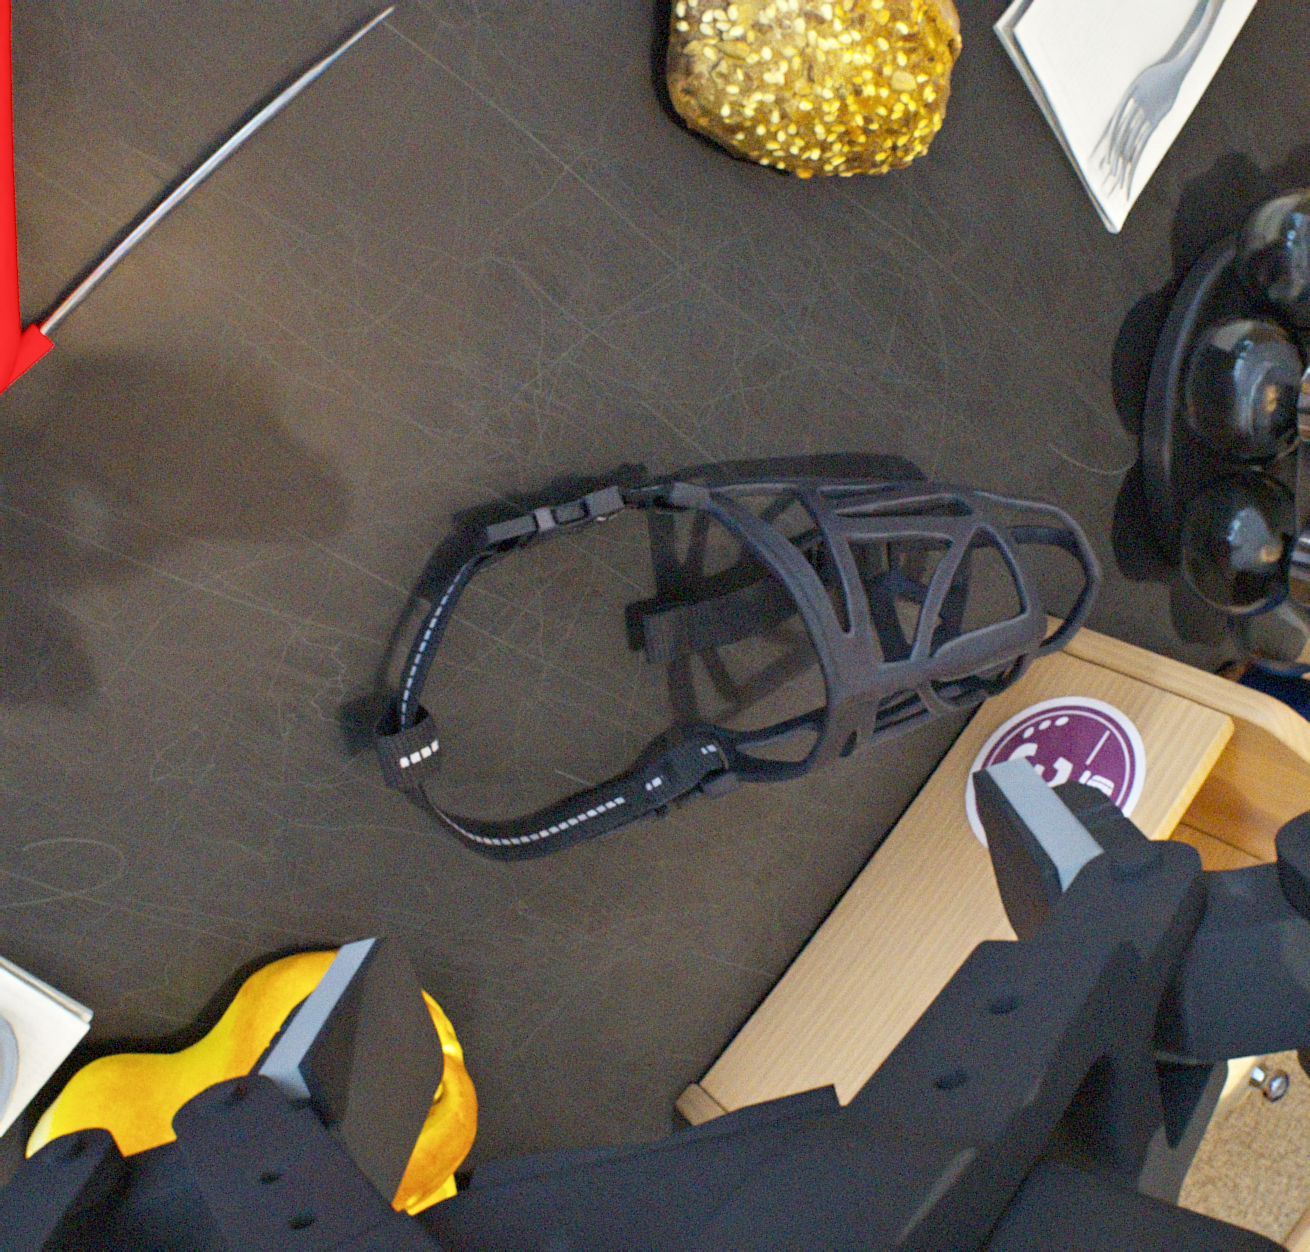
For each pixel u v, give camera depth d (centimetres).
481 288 31.5
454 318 31.4
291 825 33.0
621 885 40.2
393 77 28.5
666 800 37.4
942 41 32.9
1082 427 46.8
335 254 29.1
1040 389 44.8
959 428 42.9
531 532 32.3
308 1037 12.8
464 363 31.9
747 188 35.1
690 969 43.2
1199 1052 10.0
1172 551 51.5
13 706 27.8
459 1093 34.2
